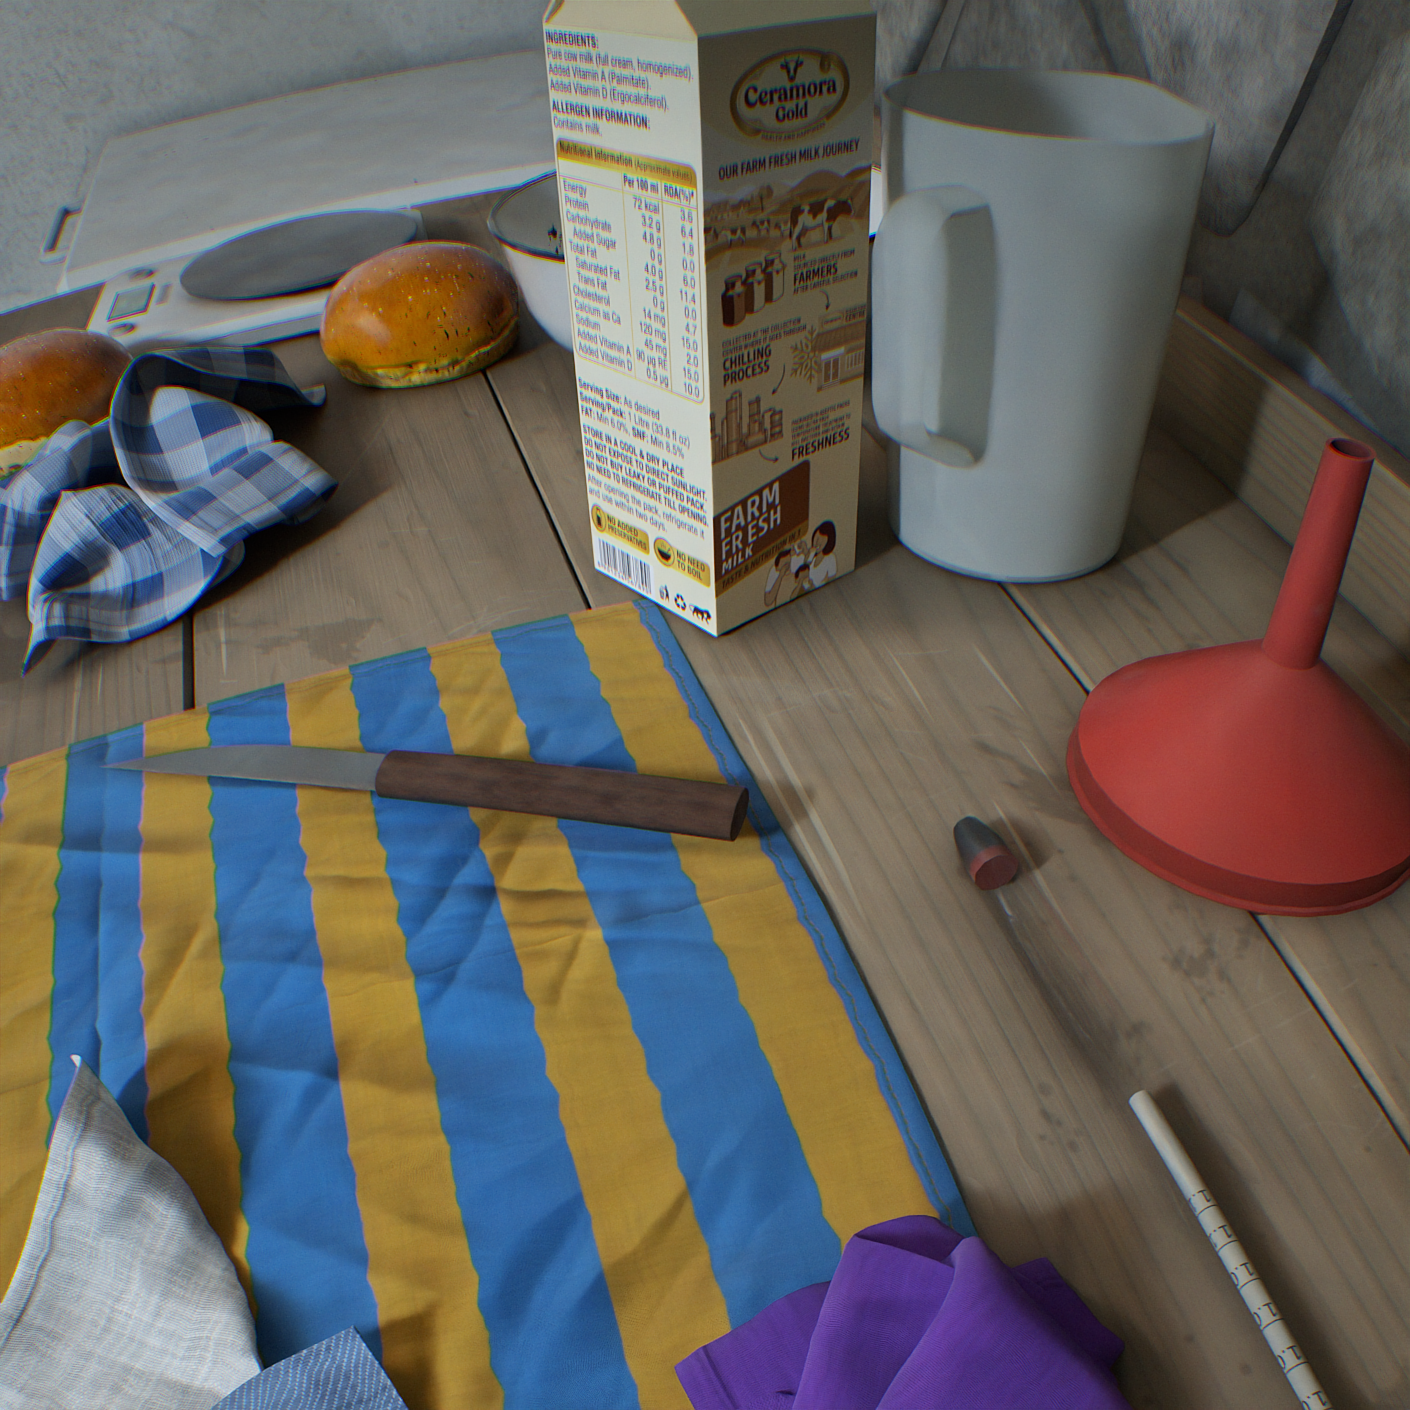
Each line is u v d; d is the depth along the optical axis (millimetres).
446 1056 361
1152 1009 359
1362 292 413
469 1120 349
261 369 538
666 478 419
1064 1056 352
